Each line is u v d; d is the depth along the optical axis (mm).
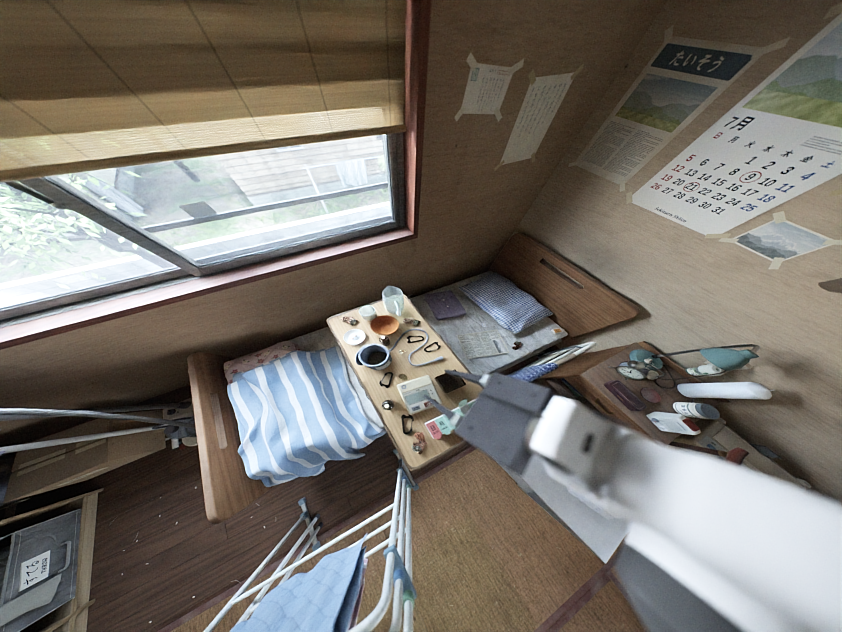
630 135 719
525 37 491
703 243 717
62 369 806
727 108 556
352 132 532
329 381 1091
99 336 742
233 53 360
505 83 560
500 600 947
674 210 728
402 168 704
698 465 146
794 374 709
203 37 334
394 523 632
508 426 245
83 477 997
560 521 831
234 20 332
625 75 661
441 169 714
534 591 964
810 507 114
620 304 987
